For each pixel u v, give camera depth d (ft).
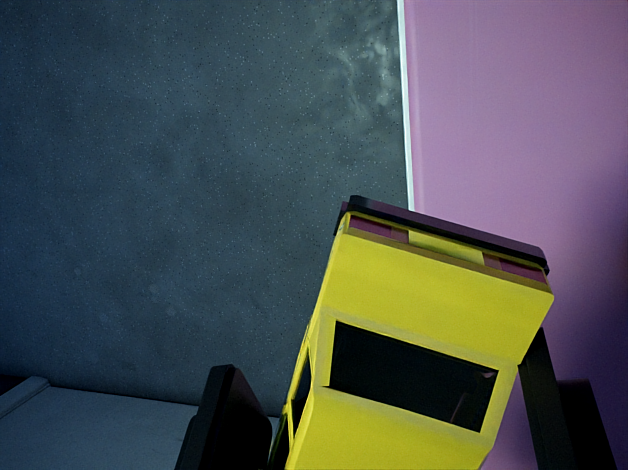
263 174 3.621
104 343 4.560
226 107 3.589
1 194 4.521
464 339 0.458
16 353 4.975
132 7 3.643
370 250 0.439
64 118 4.088
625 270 0.695
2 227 4.618
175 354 4.317
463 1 0.680
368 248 0.438
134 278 4.262
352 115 3.300
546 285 0.442
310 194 3.536
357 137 3.324
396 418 0.440
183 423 4.148
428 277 0.441
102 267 4.349
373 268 0.444
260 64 3.426
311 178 3.504
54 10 3.866
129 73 3.785
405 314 0.456
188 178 3.842
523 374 0.450
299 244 3.663
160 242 4.080
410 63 0.723
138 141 3.909
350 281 0.451
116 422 4.263
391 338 0.460
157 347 4.365
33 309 4.750
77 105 4.014
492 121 0.703
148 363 4.445
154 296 4.239
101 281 4.392
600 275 0.707
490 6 0.671
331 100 3.322
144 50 3.696
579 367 0.747
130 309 4.361
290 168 3.539
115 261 4.285
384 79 3.177
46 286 4.622
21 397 4.702
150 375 4.471
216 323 4.093
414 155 0.753
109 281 4.362
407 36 0.718
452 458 0.442
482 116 0.706
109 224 4.207
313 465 0.467
